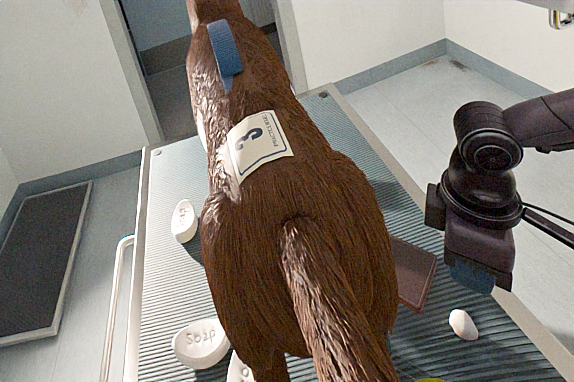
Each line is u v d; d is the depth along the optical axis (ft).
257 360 0.835
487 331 1.378
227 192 0.878
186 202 2.518
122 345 4.451
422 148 5.589
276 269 0.709
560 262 3.683
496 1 5.754
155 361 1.690
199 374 1.578
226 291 0.798
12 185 7.865
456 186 1.130
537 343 1.330
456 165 1.129
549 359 1.292
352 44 7.395
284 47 7.621
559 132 0.934
